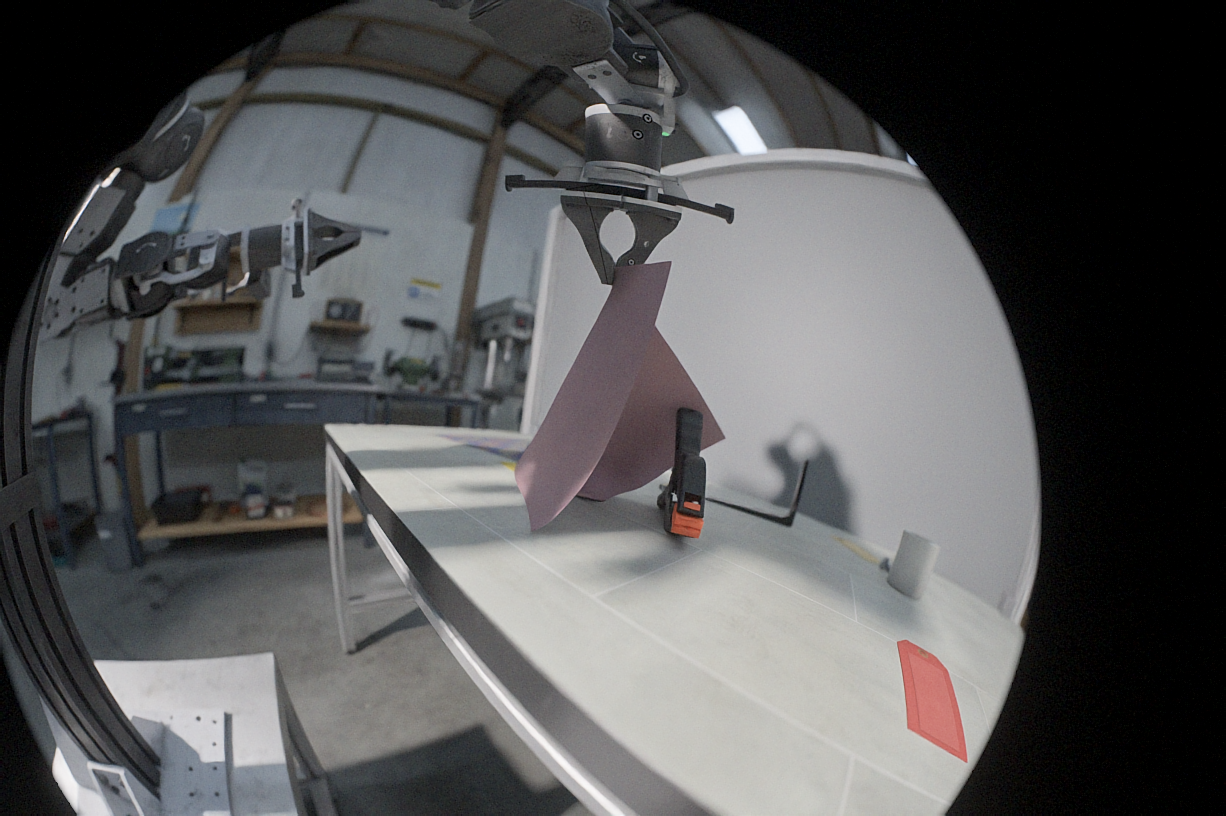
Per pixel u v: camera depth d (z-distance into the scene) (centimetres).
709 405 66.2
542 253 257.1
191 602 94.3
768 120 87.8
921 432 25.8
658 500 35.1
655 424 33.7
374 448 49.7
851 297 32.1
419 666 101.8
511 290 243.3
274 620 104.1
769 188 36.1
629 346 19.3
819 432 45.7
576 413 24.4
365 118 116.8
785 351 48.6
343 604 94.0
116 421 73.5
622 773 7.7
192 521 124.7
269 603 112.6
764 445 56.5
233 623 94.2
